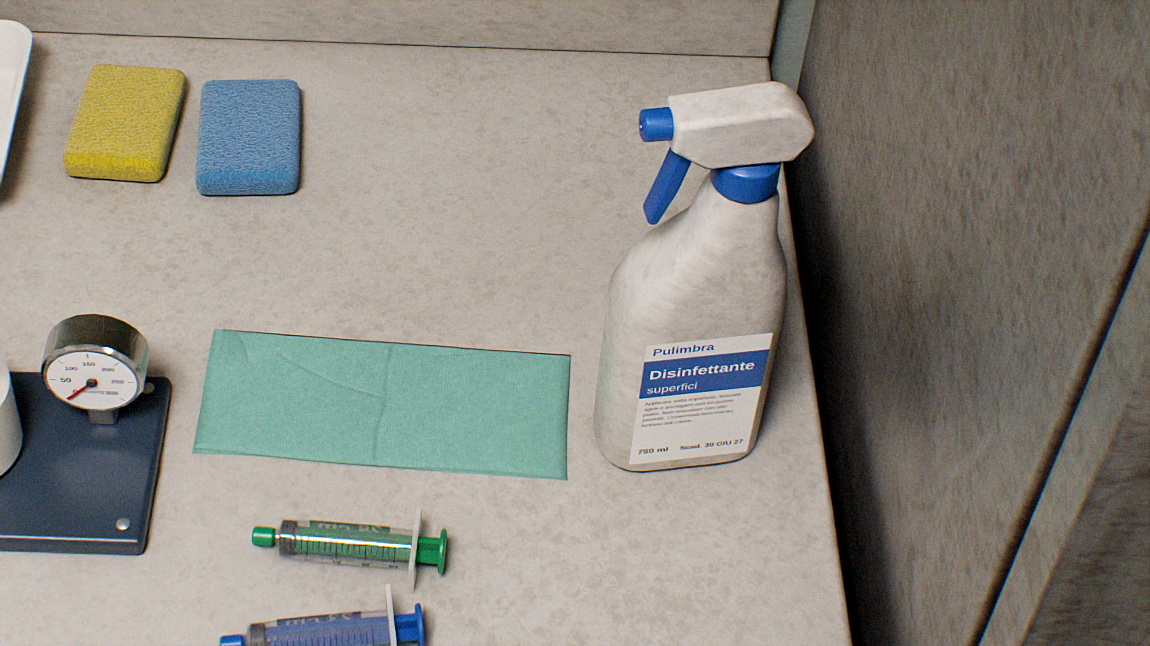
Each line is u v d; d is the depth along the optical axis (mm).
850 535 1123
